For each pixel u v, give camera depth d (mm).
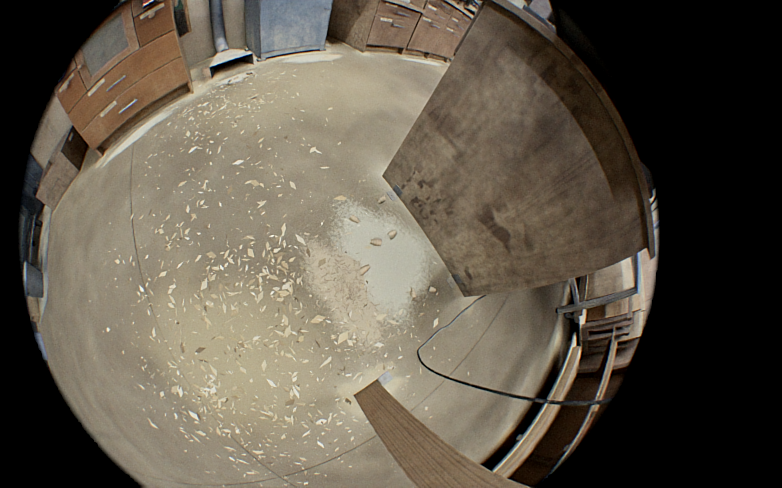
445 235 596
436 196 553
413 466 139
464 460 100
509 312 649
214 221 570
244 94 790
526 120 215
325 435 405
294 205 635
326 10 730
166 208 546
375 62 1140
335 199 667
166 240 514
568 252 227
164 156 607
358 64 1072
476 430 434
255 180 637
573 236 207
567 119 130
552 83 115
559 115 142
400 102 958
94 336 281
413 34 1083
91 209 439
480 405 486
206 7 464
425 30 1048
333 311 550
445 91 337
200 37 698
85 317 285
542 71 118
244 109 750
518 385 528
